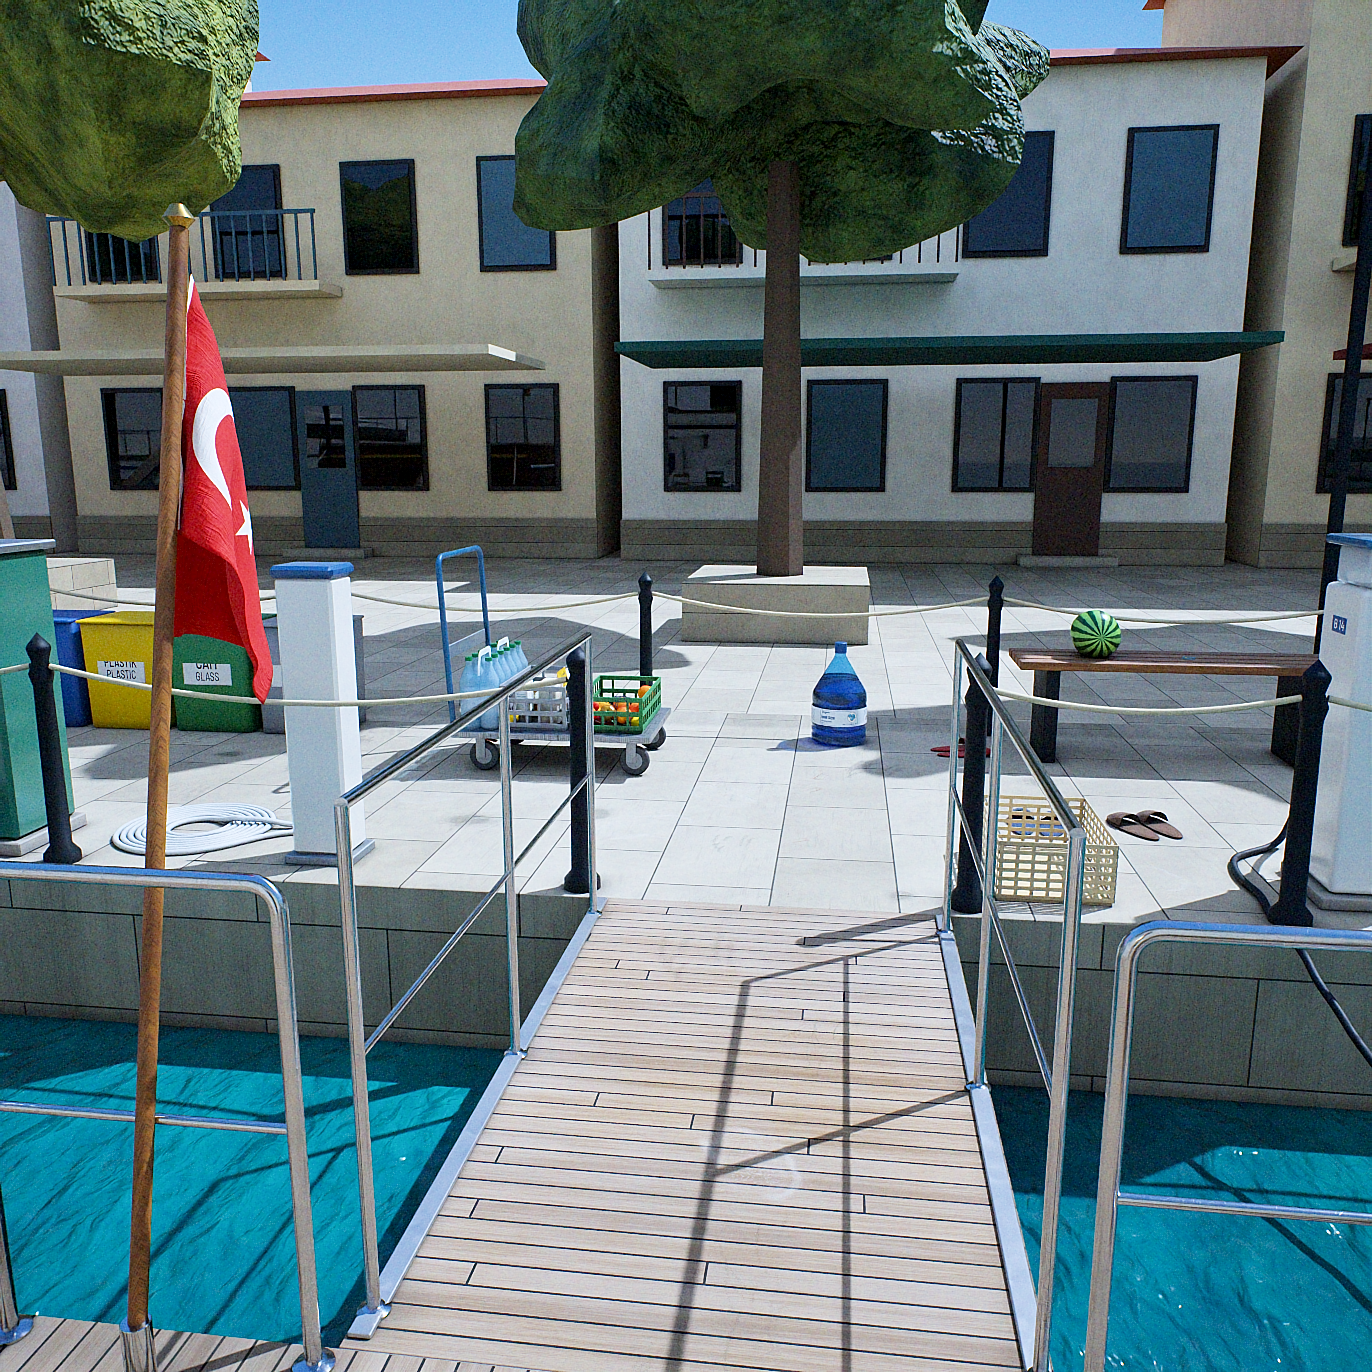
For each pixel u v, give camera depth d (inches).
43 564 158.83
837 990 115.55
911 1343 69.43
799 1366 67.69
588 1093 96.86
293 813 151.22
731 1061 101.96
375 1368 67.59
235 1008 150.62
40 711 148.12
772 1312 71.97
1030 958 134.20
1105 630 197.25
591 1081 98.73
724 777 192.88
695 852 156.14
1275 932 54.40
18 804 155.16
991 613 217.89
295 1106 63.89
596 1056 102.86
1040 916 134.13
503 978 144.29
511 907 99.85
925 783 189.12
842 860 152.94
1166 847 157.83
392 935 145.26
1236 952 130.67
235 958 149.12
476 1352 68.79
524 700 193.84
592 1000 113.50
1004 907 136.83
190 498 66.29
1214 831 164.56
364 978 147.05
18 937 153.12
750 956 123.48
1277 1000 131.12
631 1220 80.69
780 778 192.22
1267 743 215.25
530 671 104.21
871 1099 95.88
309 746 148.98
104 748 212.97
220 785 188.65
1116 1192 58.07
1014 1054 136.84
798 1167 86.70
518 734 193.11
